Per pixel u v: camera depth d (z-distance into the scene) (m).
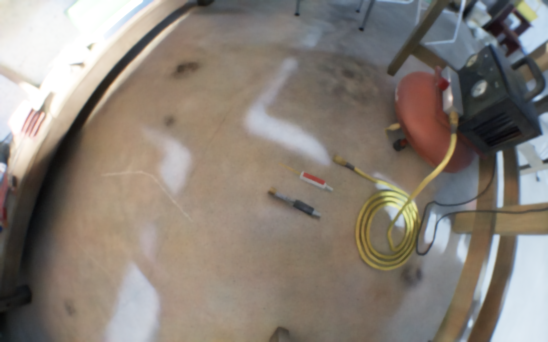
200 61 0.646
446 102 0.324
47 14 0.300
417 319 0.396
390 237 0.454
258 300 0.436
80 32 0.523
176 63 0.650
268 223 0.491
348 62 0.645
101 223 0.478
